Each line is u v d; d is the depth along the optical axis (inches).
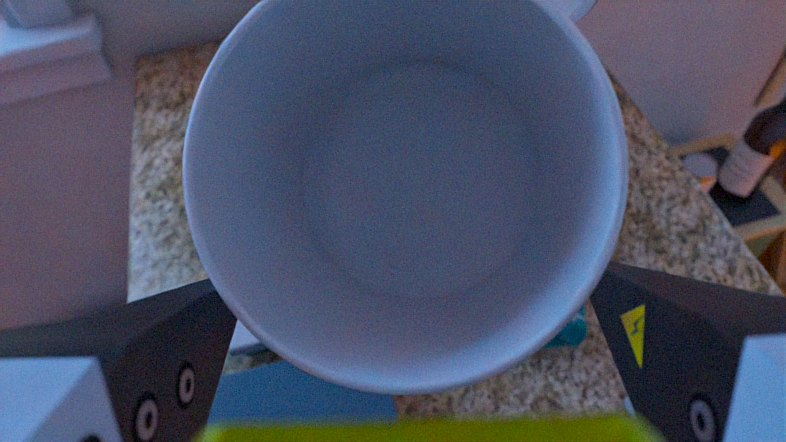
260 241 5.35
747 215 41.06
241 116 4.96
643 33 37.73
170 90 27.57
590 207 4.47
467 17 4.97
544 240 5.72
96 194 36.55
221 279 4.36
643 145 23.27
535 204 6.77
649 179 22.19
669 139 48.37
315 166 7.26
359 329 5.36
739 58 42.27
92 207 37.36
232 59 4.36
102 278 43.50
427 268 7.25
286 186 6.47
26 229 37.35
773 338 2.58
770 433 2.44
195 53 29.24
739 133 50.48
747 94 46.14
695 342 3.08
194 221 4.34
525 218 6.92
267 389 15.45
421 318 6.02
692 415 3.10
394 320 5.91
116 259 42.16
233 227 4.90
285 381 15.56
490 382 17.79
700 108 46.00
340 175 7.33
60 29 26.13
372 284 7.12
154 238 22.16
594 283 4.00
